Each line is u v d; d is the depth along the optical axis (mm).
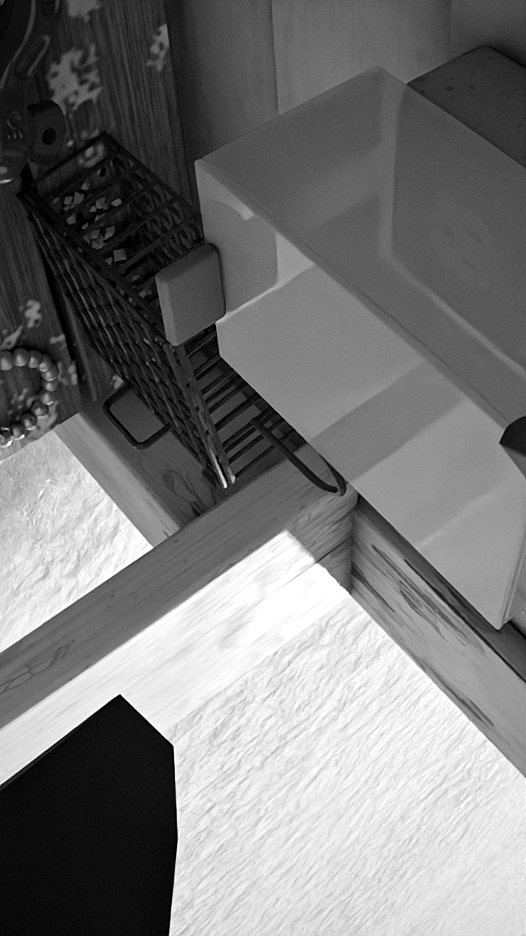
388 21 434
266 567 658
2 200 545
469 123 357
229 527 642
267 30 515
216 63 561
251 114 569
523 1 360
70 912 112
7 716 587
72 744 127
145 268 647
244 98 563
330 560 709
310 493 651
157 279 360
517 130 354
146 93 558
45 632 612
